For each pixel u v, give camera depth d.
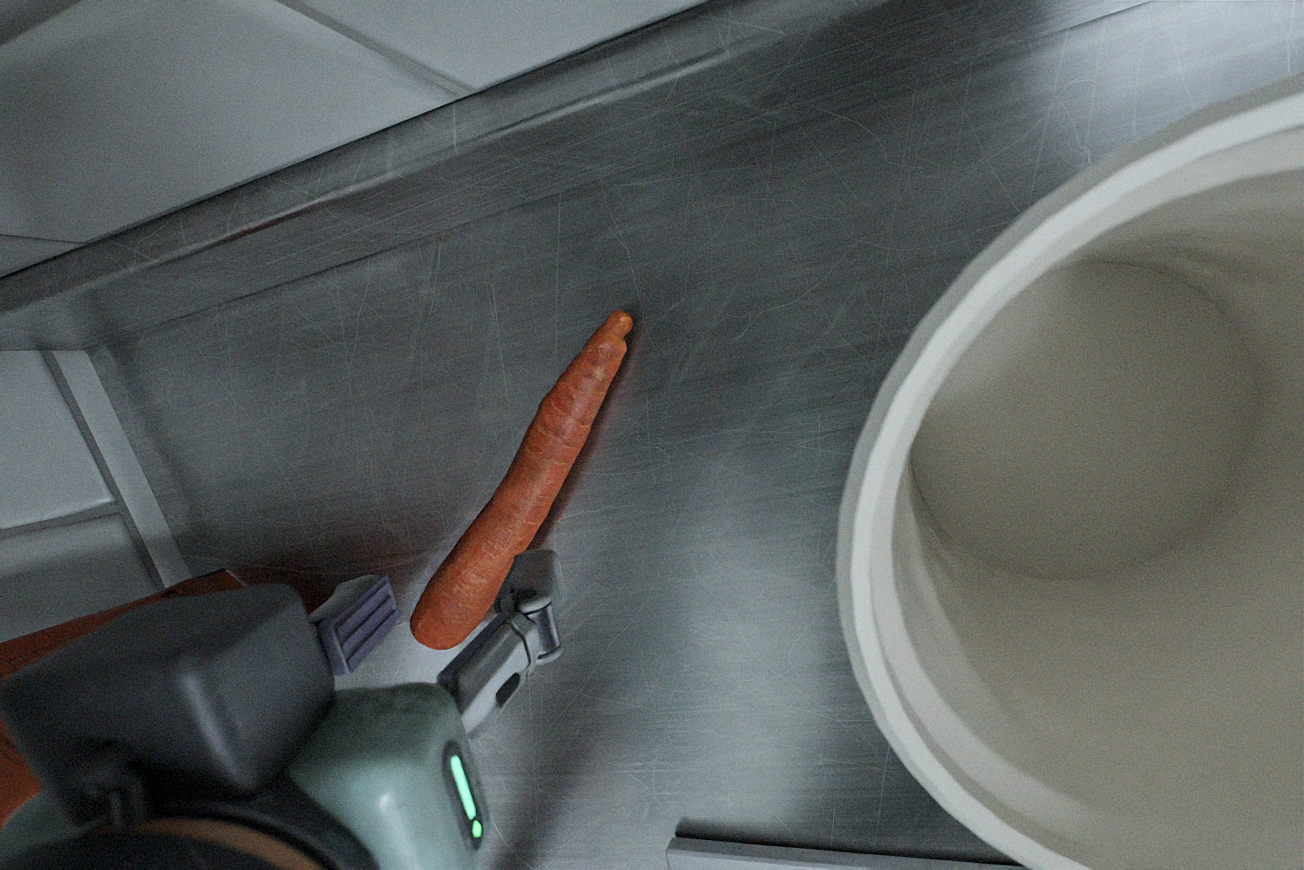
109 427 0.322
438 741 0.101
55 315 0.253
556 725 0.318
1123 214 0.091
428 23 0.140
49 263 0.231
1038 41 0.192
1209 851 0.116
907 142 0.208
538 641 0.160
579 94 0.171
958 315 0.089
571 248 0.245
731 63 0.164
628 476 0.268
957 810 0.113
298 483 0.311
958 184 0.208
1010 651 0.174
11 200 0.179
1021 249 0.084
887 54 0.179
